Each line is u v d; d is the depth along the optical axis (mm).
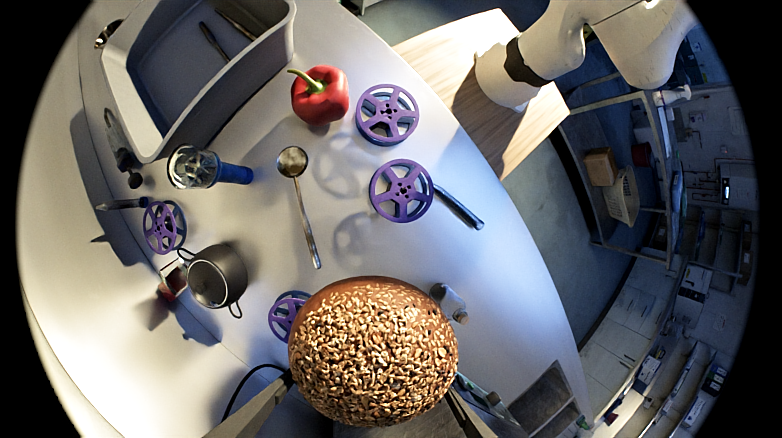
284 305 334
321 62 290
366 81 308
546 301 443
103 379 74
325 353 78
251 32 244
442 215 360
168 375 175
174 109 244
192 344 257
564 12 157
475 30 402
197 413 169
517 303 422
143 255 263
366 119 318
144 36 158
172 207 273
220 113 242
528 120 459
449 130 343
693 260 1098
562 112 478
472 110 430
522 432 319
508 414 375
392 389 76
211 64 246
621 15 91
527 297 426
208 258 243
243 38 250
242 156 290
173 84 234
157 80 220
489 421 250
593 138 1275
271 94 284
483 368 435
